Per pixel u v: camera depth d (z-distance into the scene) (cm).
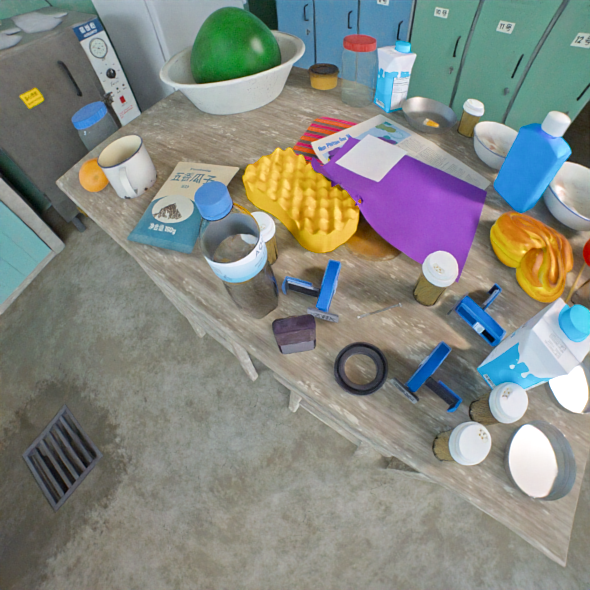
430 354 36.2
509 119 123.5
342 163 54.8
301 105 66.3
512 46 100.6
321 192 46.5
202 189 25.5
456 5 101.9
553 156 36.6
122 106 131.8
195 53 55.3
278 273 45.4
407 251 45.2
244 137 61.5
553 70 97.9
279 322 33.6
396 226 47.4
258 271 32.6
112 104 126.8
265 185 48.5
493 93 119.6
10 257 122.9
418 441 33.5
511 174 45.6
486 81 117.5
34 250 132.9
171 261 47.8
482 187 51.4
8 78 87.9
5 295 128.3
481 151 51.1
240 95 59.9
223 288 44.9
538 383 27.8
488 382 35.2
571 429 31.4
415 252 45.3
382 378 37.2
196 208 48.7
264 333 41.3
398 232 46.8
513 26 96.0
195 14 121.2
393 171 53.3
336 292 43.4
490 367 33.5
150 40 122.9
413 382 34.2
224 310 43.2
